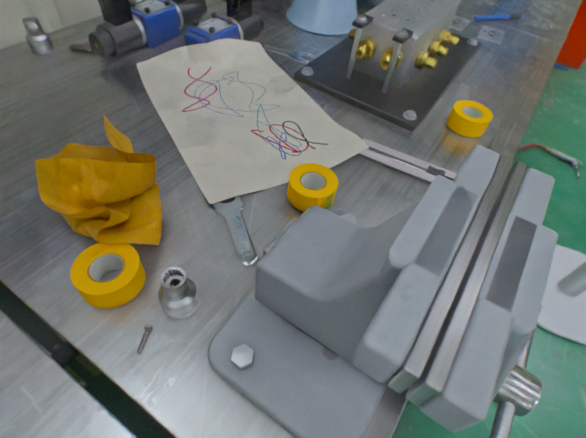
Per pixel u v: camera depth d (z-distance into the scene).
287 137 0.472
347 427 0.254
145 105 0.488
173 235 0.360
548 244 0.194
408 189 0.432
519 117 0.555
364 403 0.265
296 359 0.280
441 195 0.210
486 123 0.493
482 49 0.695
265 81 0.552
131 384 0.272
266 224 0.379
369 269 0.212
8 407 0.256
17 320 0.829
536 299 0.172
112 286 0.292
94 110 0.472
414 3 0.571
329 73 0.562
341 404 0.263
